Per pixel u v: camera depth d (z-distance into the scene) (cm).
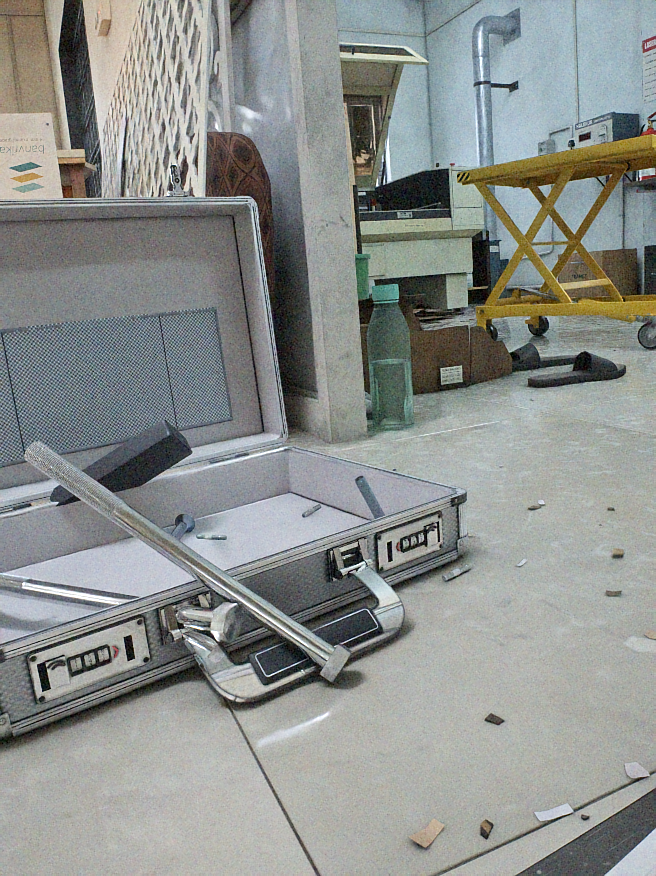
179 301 86.3
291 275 133.4
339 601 58.5
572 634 51.6
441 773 38.2
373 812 35.8
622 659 47.7
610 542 68.0
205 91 104.5
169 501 81.7
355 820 35.3
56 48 490.9
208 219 88.0
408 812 35.5
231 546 73.7
